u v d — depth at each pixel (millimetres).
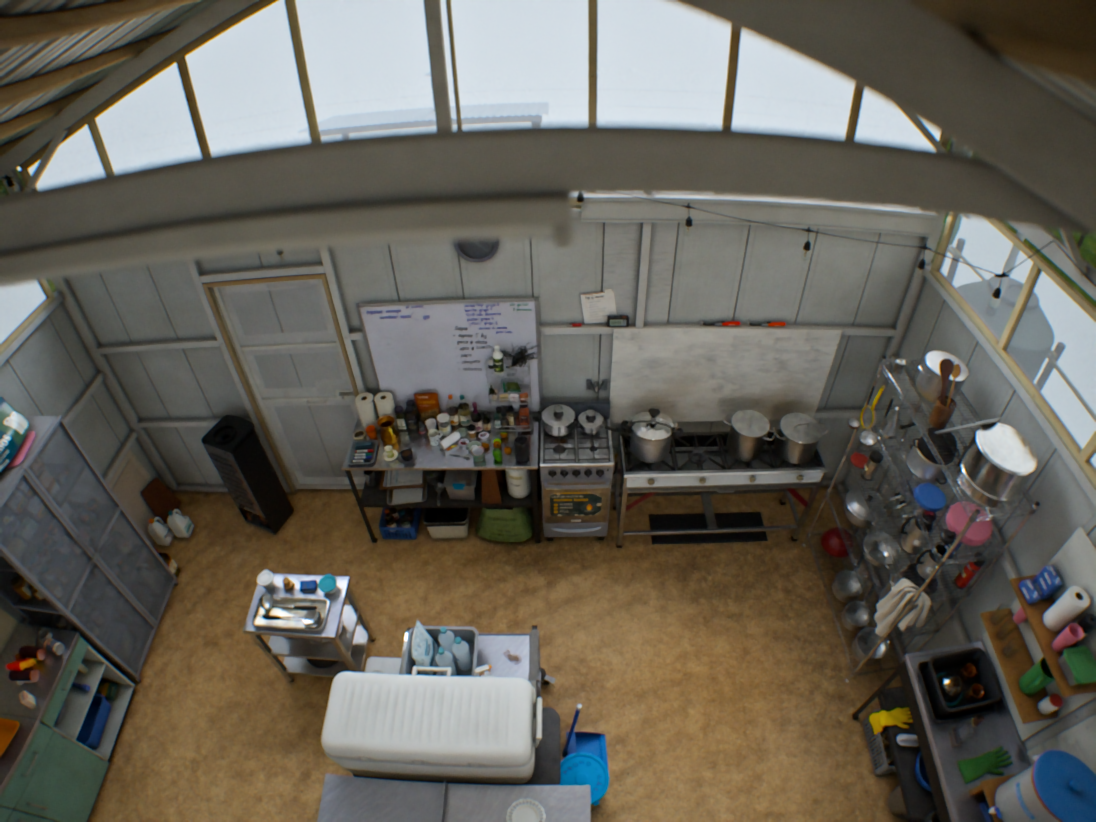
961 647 2959
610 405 4423
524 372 4217
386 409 4264
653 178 625
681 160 610
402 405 4429
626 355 4114
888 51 470
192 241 653
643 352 4095
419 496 4506
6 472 2826
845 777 3275
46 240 648
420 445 4304
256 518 4951
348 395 4418
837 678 3790
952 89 486
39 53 1786
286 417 4633
